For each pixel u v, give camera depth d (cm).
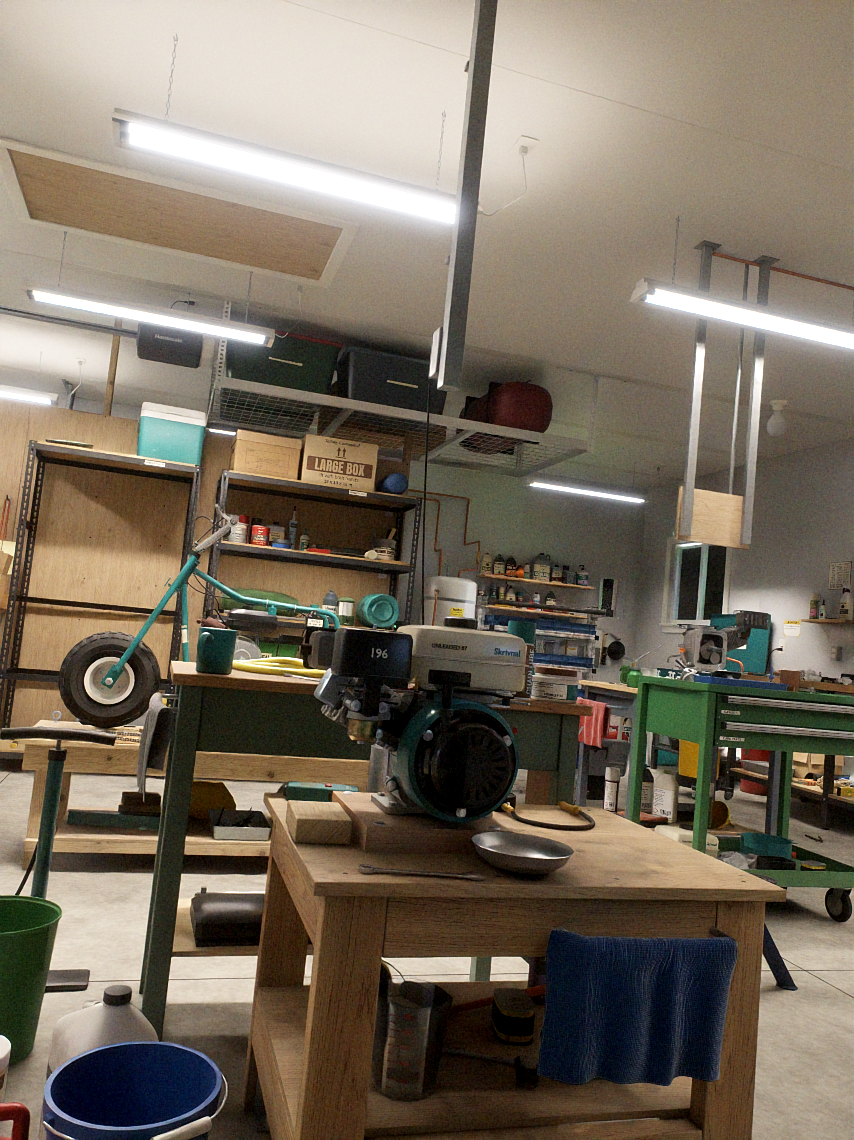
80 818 317.4
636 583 911.7
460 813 136.2
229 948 182.7
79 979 209.7
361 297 472.4
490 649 146.1
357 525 571.4
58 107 322.1
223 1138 154.3
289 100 303.3
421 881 119.3
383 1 252.1
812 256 378.4
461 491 859.9
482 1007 164.5
